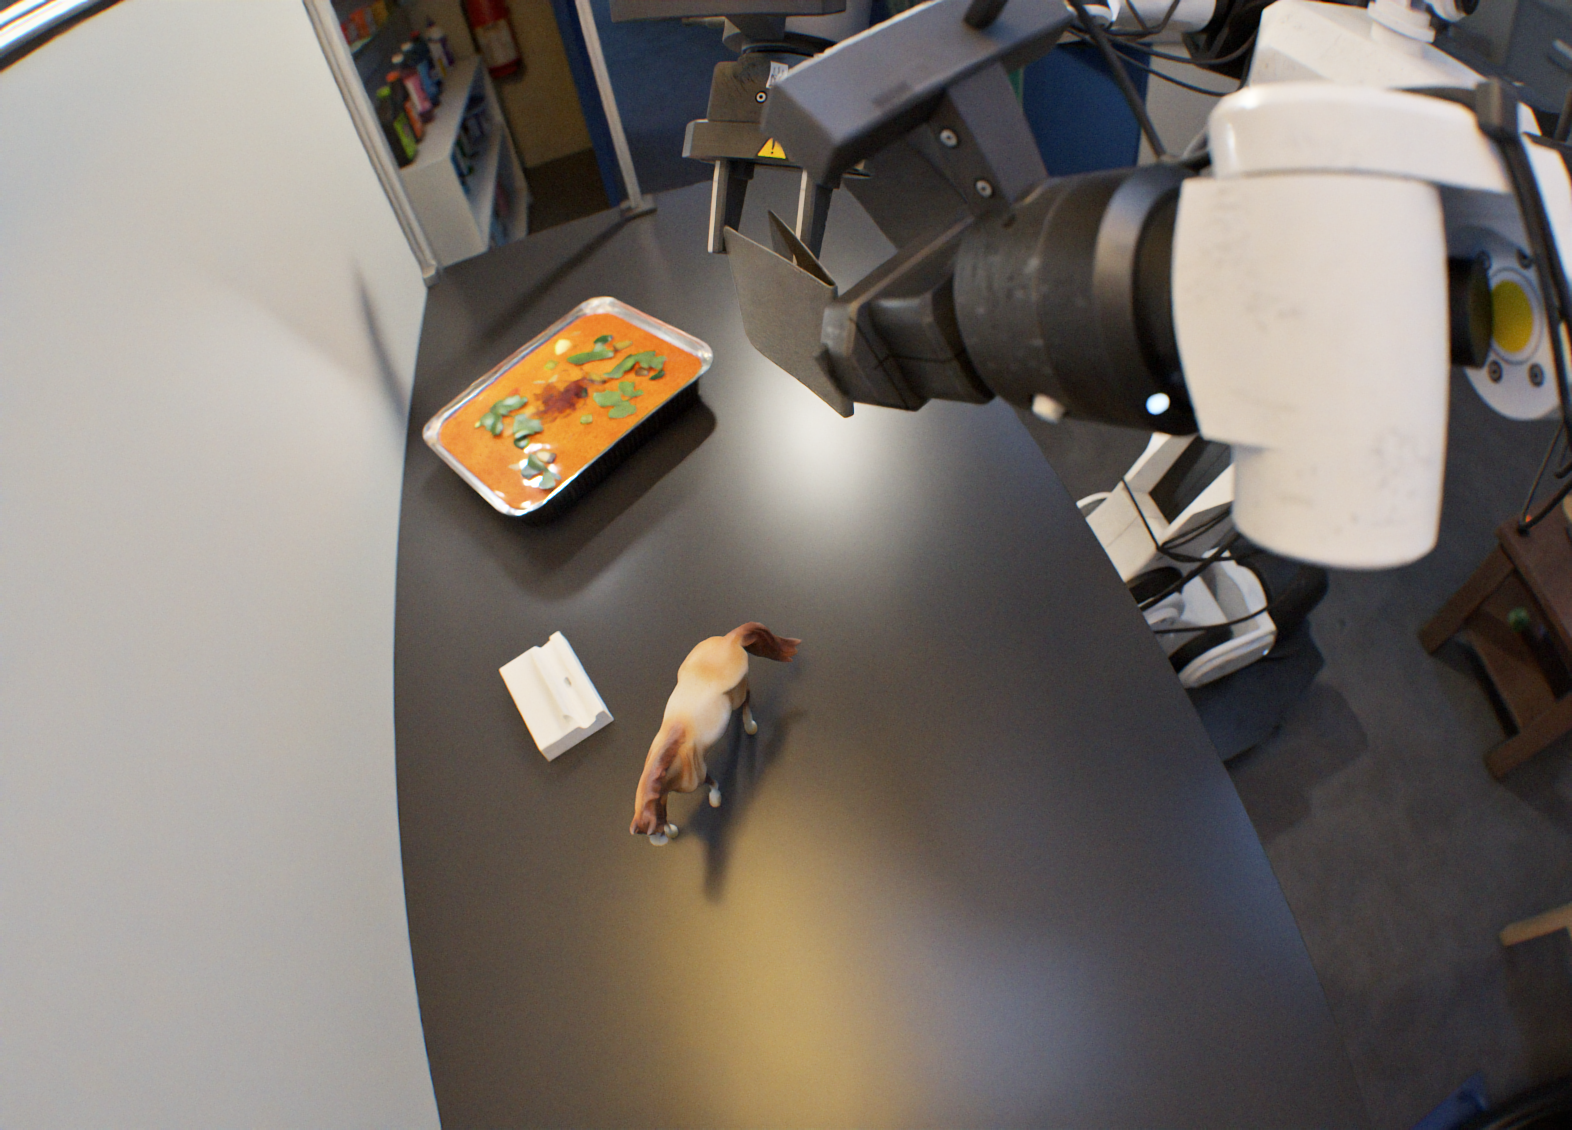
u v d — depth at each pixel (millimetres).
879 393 307
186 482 466
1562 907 793
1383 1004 966
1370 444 143
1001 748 646
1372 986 993
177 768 380
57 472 317
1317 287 138
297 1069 369
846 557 779
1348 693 1334
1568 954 859
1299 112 123
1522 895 980
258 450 587
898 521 796
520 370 954
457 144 2175
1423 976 969
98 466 361
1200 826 576
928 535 782
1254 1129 417
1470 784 1153
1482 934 970
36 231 291
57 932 227
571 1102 508
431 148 1711
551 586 804
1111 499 890
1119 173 193
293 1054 373
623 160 1158
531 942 592
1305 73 432
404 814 671
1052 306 207
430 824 663
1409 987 967
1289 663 1228
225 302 555
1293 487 161
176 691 403
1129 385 201
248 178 608
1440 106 110
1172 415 208
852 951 565
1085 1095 468
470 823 660
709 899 602
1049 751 638
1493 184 111
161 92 431
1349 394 142
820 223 435
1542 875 984
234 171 578
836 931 576
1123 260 185
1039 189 219
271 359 636
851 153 203
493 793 676
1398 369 134
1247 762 1301
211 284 531
